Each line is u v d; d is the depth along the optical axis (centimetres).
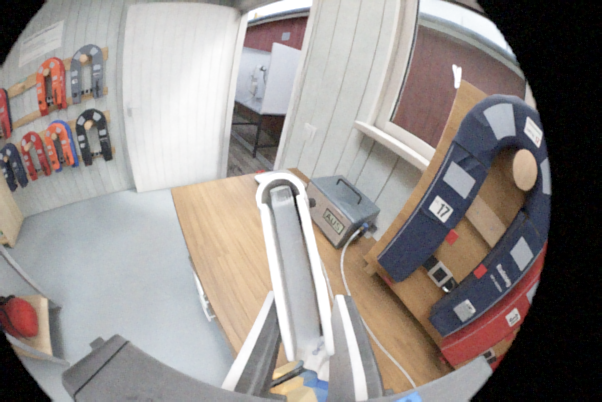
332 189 66.1
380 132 57.1
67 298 76.1
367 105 61.2
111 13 65.7
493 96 9.7
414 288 38.0
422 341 32.4
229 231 61.9
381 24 39.9
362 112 64.2
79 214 142.7
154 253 139.4
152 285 117.1
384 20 37.7
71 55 67.1
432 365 23.4
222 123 194.4
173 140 176.3
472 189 19.4
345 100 69.2
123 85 115.9
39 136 82.2
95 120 119.2
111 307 90.8
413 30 33.3
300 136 99.3
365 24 45.4
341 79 67.2
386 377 25.6
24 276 36.5
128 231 148.6
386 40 42.1
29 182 93.2
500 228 14.7
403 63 43.7
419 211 31.7
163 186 203.8
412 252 33.8
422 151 49.6
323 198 64.4
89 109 109.5
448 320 22.0
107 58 94.9
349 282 52.4
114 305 93.1
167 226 165.5
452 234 24.3
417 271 37.4
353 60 58.4
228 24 120.8
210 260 51.8
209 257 52.5
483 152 15.8
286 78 236.0
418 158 43.8
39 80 49.6
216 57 140.3
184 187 75.6
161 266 132.0
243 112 489.8
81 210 147.7
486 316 12.1
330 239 63.8
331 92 74.1
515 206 10.8
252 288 47.3
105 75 105.5
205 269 49.1
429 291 33.3
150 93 134.9
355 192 61.8
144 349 77.4
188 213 64.6
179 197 70.2
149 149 168.8
